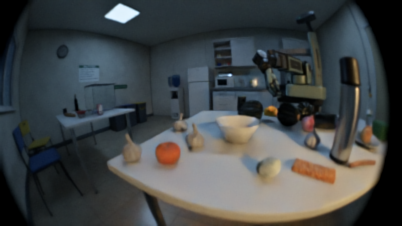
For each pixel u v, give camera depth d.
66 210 0.427
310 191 0.116
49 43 1.023
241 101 0.711
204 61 3.496
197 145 0.341
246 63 2.743
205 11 2.144
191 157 0.307
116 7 1.468
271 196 0.145
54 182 0.658
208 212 0.153
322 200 0.082
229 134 0.346
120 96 3.261
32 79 0.836
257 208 0.131
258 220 0.120
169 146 0.277
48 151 0.608
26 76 0.655
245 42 2.626
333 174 0.105
